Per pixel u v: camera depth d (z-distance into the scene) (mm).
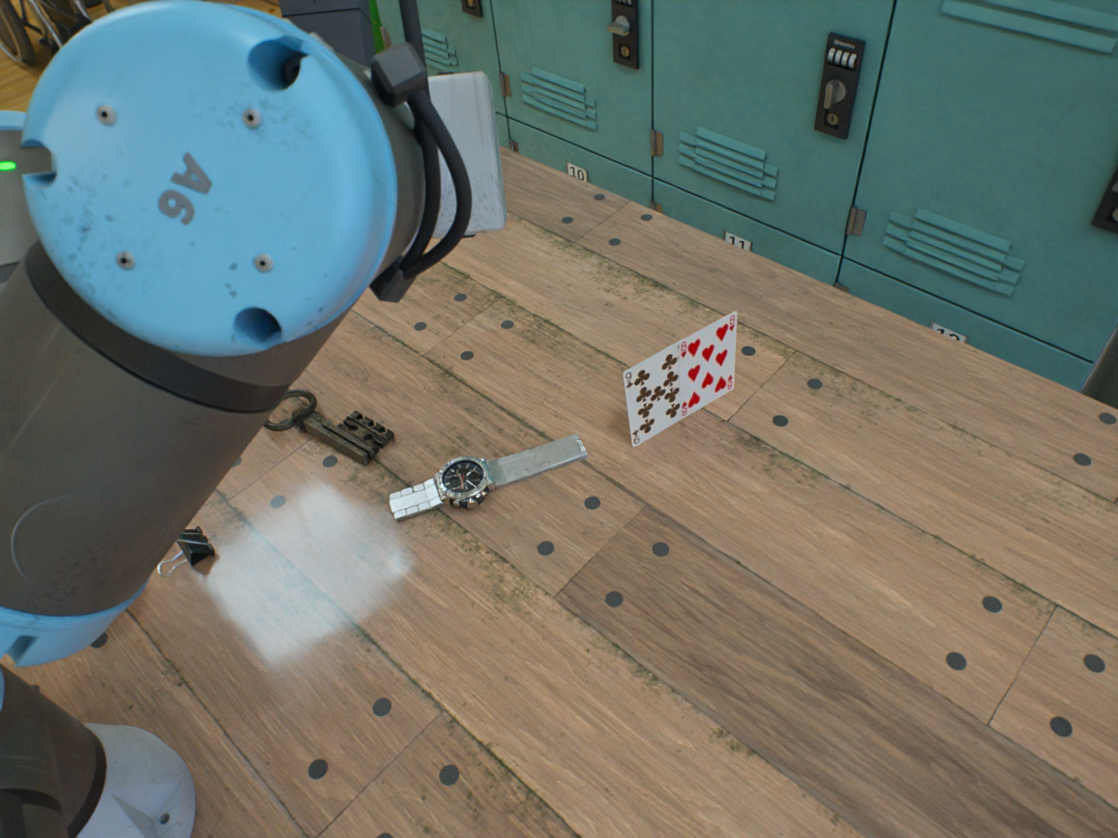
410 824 523
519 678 583
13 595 180
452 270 902
